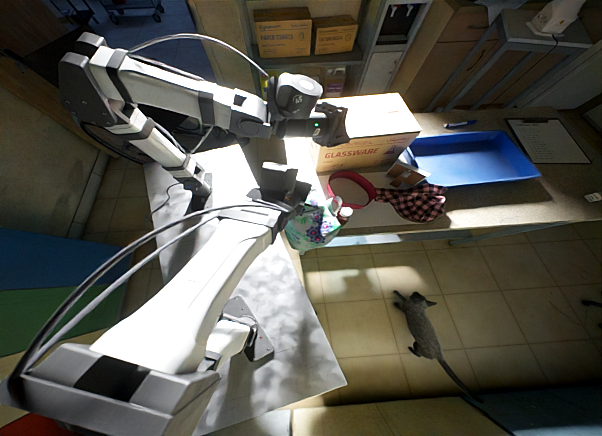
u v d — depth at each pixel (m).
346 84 2.025
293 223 0.563
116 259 0.112
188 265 0.181
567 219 0.626
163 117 1.330
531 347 1.157
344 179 0.697
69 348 0.119
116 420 0.097
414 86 1.660
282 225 0.272
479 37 1.330
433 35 1.365
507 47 1.006
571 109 1.986
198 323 0.144
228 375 0.466
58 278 0.922
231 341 0.291
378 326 1.210
